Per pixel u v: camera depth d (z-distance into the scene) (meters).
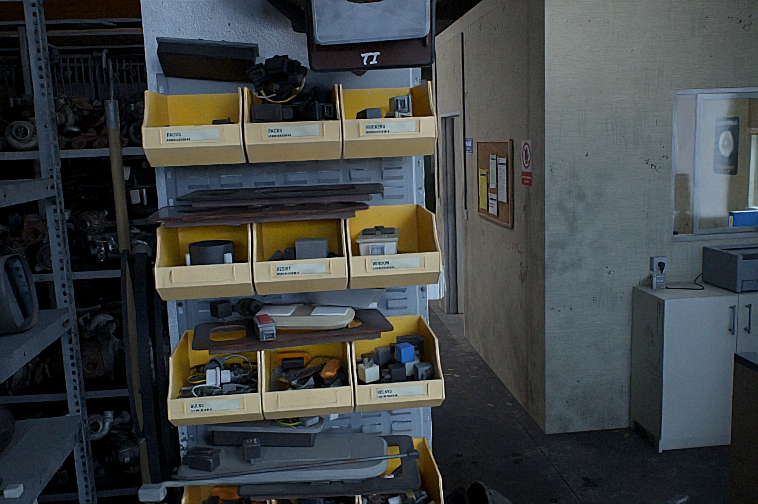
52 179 1.523
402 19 0.835
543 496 3.570
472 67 5.604
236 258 1.275
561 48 3.951
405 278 1.121
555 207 4.090
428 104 1.112
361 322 1.231
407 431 1.373
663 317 3.864
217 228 1.263
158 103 1.142
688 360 3.908
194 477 1.135
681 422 3.963
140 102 3.468
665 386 3.918
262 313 1.185
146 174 5.433
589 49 3.968
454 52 6.216
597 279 4.185
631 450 4.040
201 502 1.337
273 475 1.156
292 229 1.277
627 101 4.037
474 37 5.488
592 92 4.008
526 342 4.587
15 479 1.342
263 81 1.144
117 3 3.336
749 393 2.617
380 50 0.886
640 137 4.078
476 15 5.390
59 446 1.483
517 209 4.621
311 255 1.155
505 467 3.897
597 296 4.201
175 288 1.075
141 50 5.290
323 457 1.199
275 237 1.276
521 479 3.754
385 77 1.264
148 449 1.348
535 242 4.292
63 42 4.988
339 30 0.855
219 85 1.237
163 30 1.226
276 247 1.279
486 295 5.564
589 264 4.165
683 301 3.851
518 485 3.692
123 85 4.735
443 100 6.810
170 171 1.264
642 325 4.112
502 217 4.928
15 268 1.419
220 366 1.235
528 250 4.438
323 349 1.318
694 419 3.968
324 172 1.271
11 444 1.506
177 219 1.050
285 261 1.085
